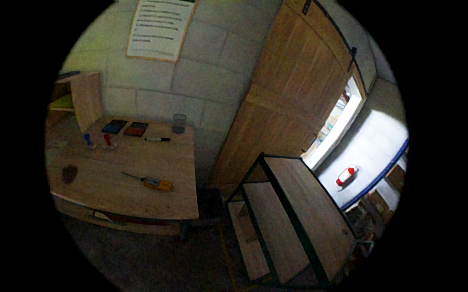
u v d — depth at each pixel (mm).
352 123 1372
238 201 1256
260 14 406
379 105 862
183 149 571
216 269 697
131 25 294
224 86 677
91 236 437
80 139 324
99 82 414
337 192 1492
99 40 264
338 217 496
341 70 648
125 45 358
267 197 933
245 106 735
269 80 646
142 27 326
